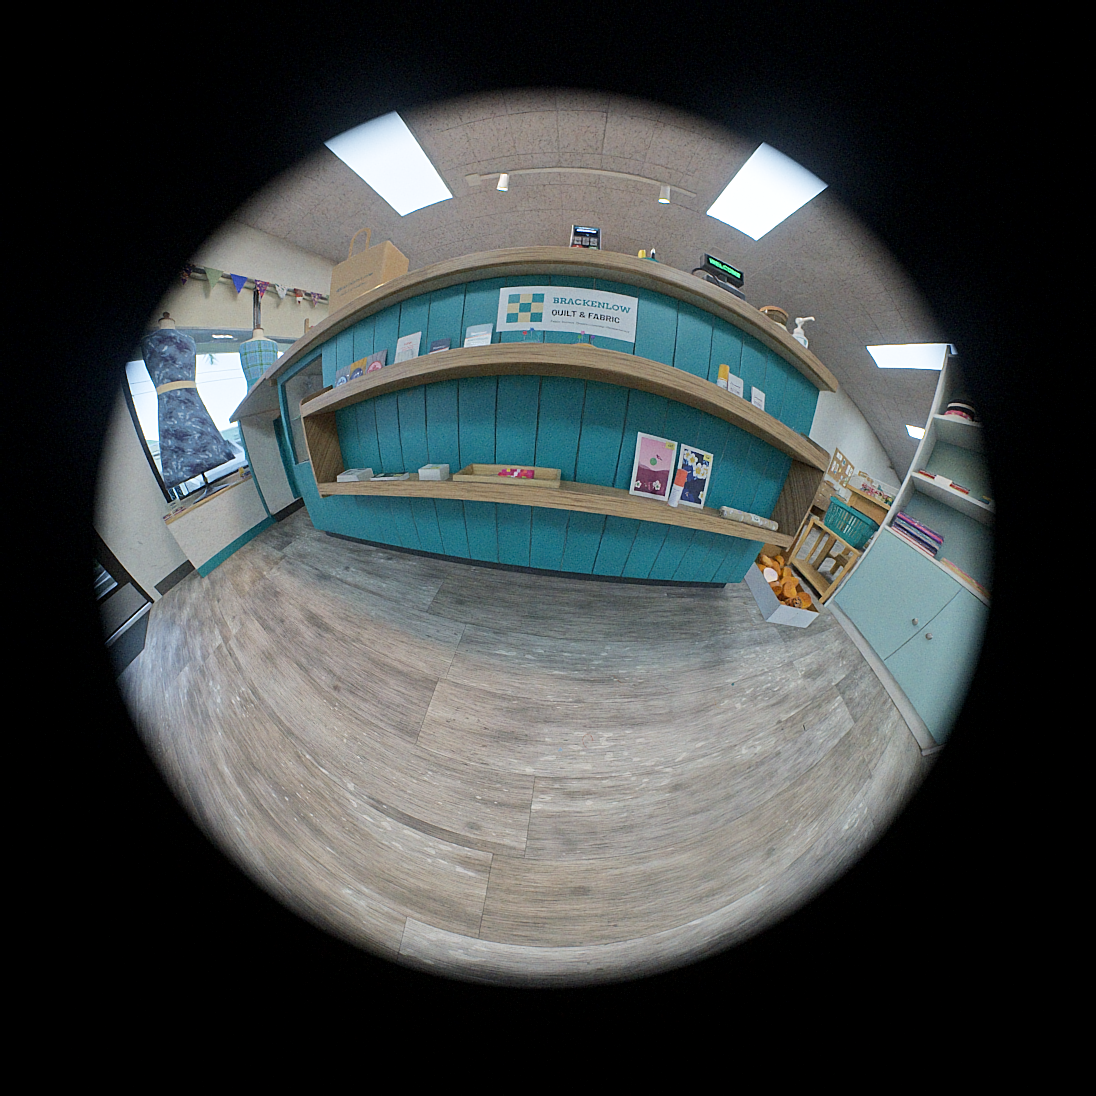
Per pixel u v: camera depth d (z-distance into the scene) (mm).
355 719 241
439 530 620
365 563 678
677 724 309
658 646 508
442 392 395
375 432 449
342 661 345
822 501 1634
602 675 444
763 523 403
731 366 269
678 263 748
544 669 456
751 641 468
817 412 1202
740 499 451
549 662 474
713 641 498
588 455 461
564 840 121
